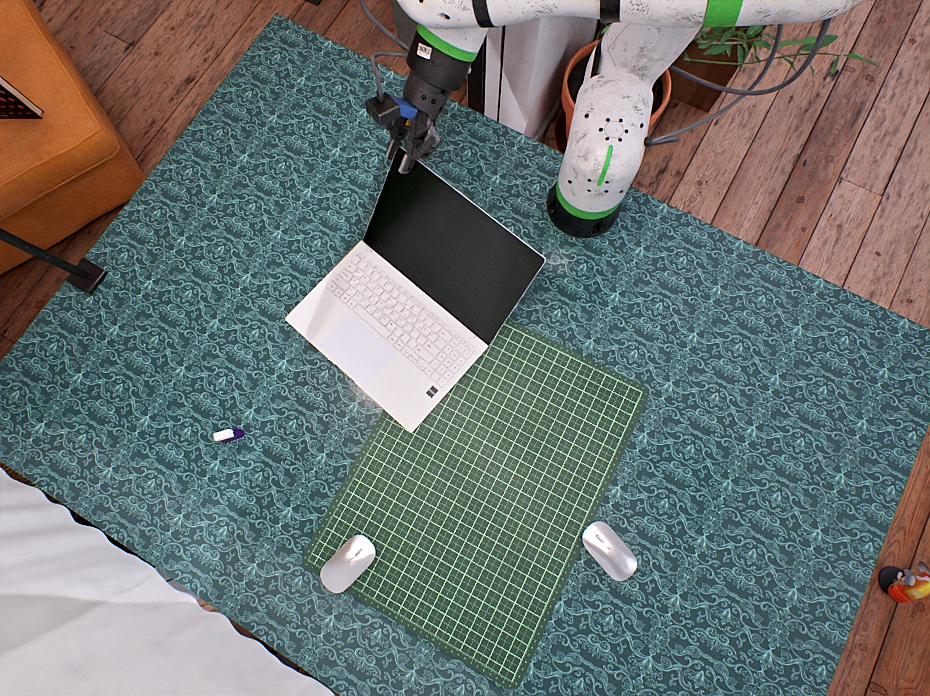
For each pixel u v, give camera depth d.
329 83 1.196
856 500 0.956
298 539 0.966
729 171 1.922
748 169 1.922
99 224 1.939
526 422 1.002
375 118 0.842
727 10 0.557
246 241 1.109
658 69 0.884
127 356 1.057
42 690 0.599
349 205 1.123
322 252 1.099
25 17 1.630
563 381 1.018
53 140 1.516
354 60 1.209
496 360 1.032
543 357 1.030
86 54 2.117
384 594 0.937
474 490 0.975
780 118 1.968
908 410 0.991
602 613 0.923
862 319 1.035
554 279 1.071
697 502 0.962
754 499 0.961
